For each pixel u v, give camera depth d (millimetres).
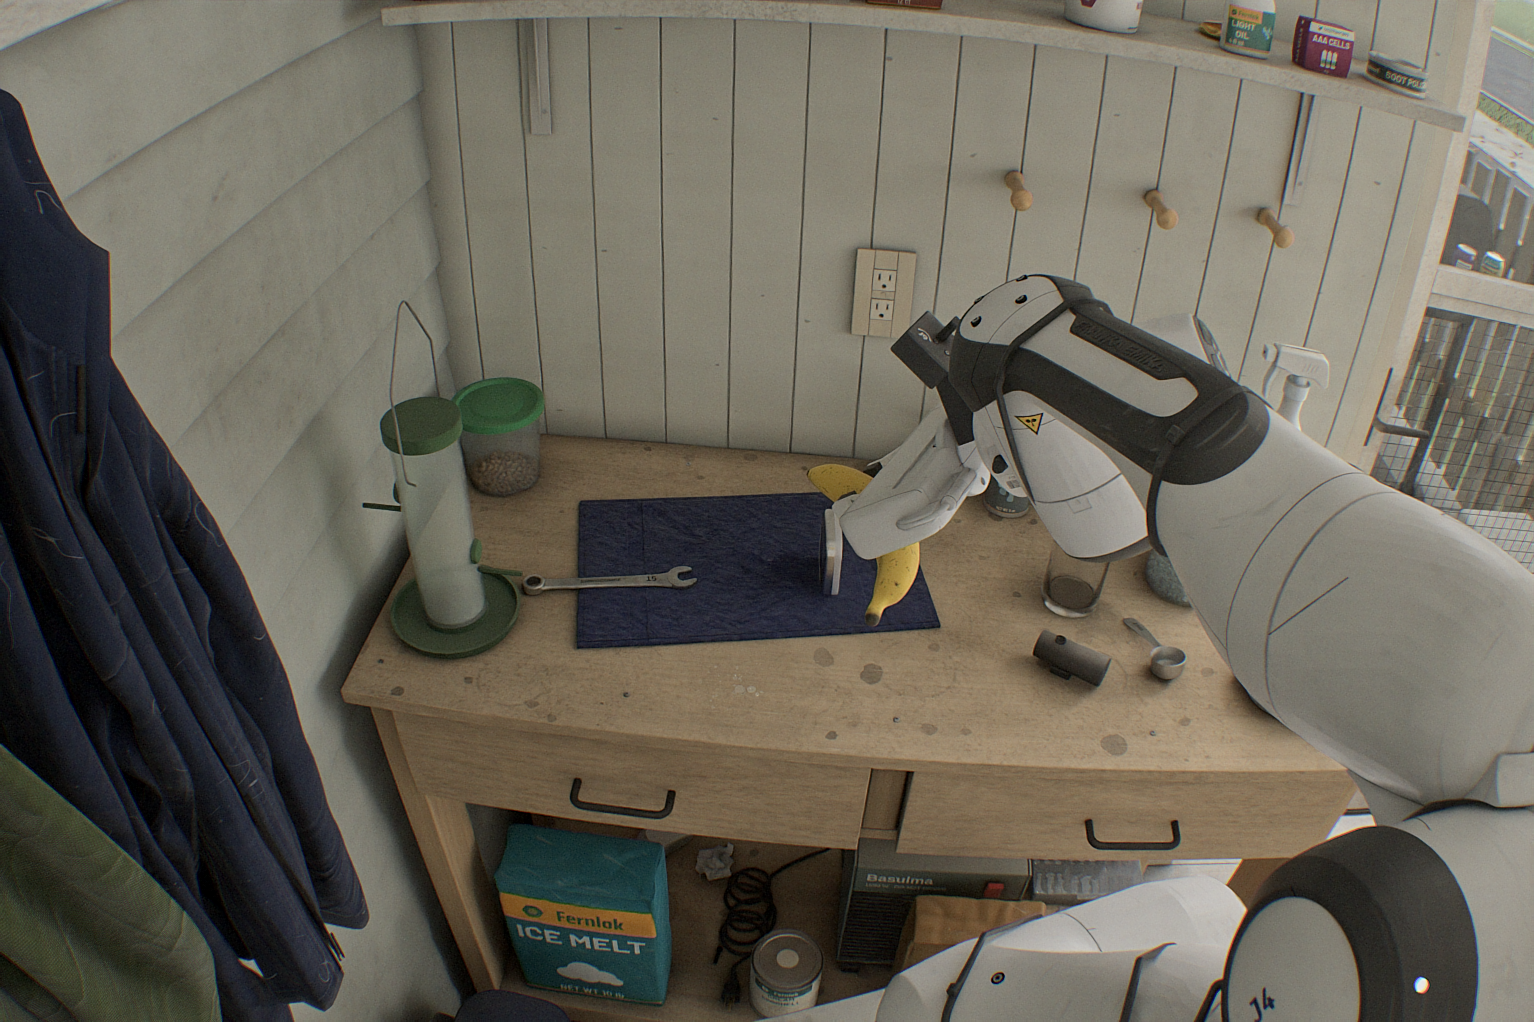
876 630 1120
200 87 707
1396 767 302
